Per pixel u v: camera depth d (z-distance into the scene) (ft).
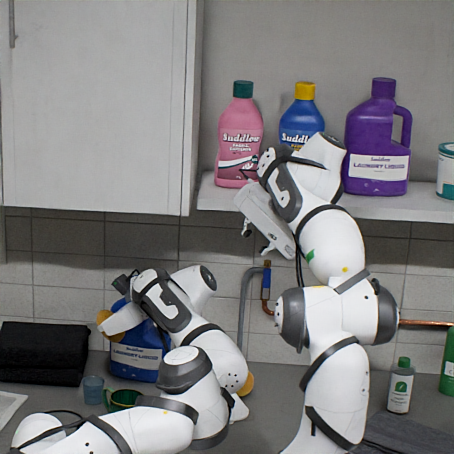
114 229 9.010
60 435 6.367
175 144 7.637
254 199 7.416
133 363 8.814
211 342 6.689
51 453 6.033
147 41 7.382
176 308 7.034
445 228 8.528
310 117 7.956
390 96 7.779
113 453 6.067
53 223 9.080
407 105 8.215
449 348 8.472
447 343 8.482
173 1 7.245
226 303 9.104
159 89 7.501
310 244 5.965
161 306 7.144
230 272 8.988
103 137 7.706
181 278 7.706
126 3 7.303
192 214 8.843
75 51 7.493
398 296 8.823
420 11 7.922
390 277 8.770
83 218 9.018
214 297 9.108
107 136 7.698
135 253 9.063
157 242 8.992
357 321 5.709
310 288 5.850
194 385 6.209
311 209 6.162
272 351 9.209
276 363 9.200
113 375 8.978
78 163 7.815
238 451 7.805
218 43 8.277
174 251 8.998
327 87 8.268
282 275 8.921
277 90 8.343
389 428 7.809
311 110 7.944
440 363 8.993
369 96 8.239
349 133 7.909
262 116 8.444
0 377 8.803
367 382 5.646
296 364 9.181
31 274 9.304
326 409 5.644
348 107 8.301
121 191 7.844
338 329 5.715
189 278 7.657
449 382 8.559
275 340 9.164
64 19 7.417
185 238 8.936
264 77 8.320
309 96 7.911
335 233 5.880
